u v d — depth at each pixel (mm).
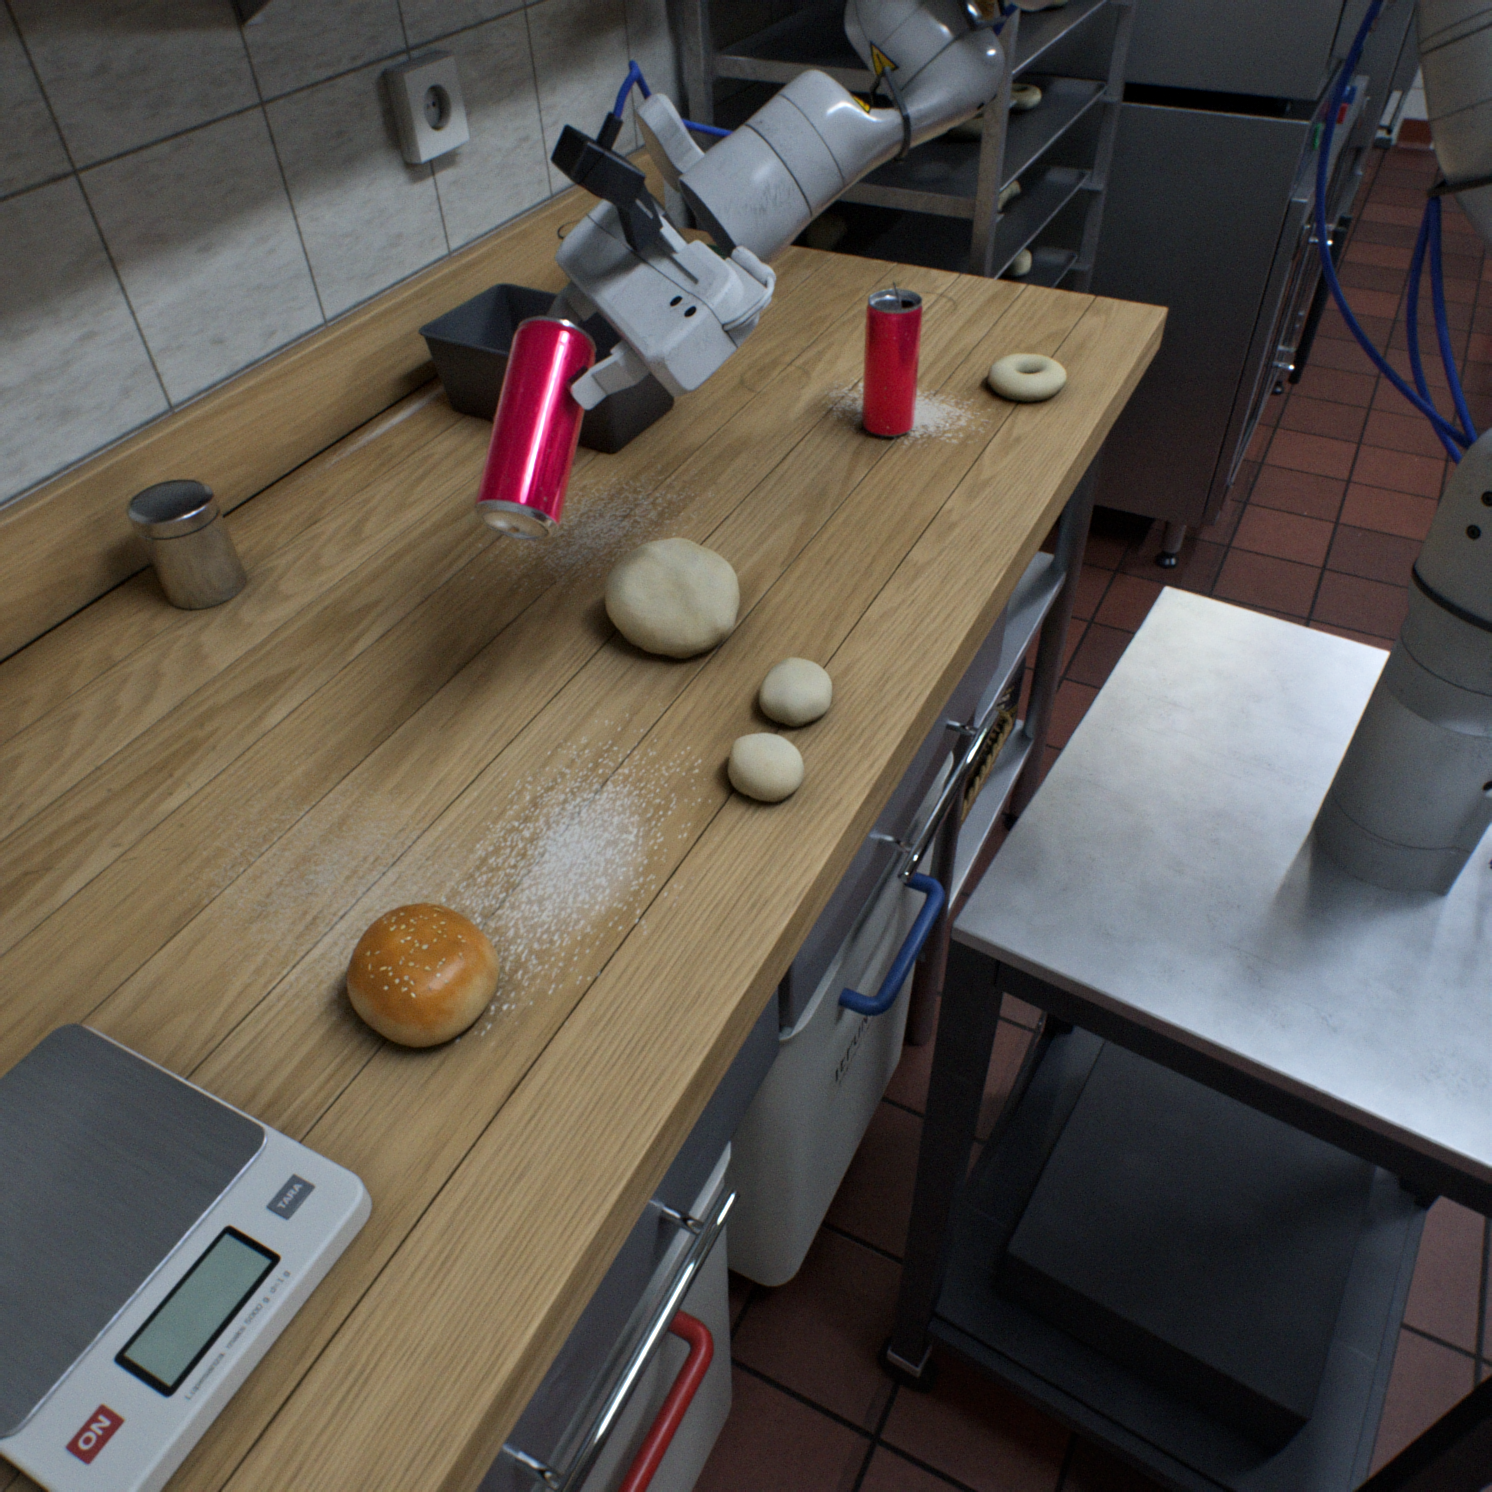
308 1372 548
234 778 841
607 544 1048
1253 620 994
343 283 1176
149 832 806
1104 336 1330
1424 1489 875
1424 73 569
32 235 892
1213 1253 1148
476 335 1245
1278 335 2428
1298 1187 1195
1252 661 955
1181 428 2296
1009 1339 1191
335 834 798
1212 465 2315
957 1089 890
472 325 1237
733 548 1038
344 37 1089
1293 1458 1107
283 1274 558
